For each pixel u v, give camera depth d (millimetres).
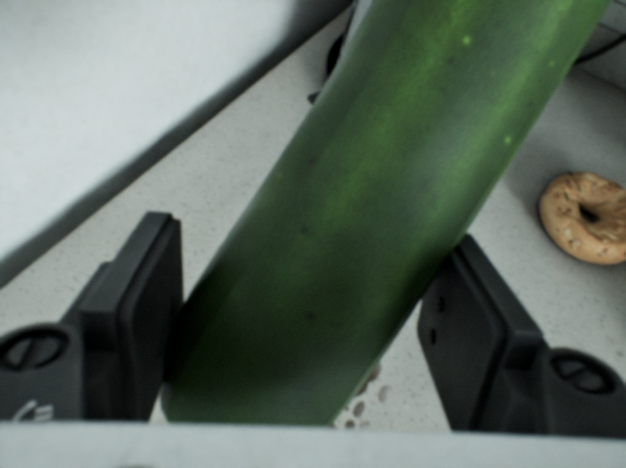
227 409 93
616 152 473
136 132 397
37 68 289
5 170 309
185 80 414
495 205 417
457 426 94
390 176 87
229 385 92
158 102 400
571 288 381
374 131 86
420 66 82
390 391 319
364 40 90
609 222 392
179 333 101
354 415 307
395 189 87
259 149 418
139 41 346
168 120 425
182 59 396
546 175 444
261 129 431
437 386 106
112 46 327
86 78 324
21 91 288
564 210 393
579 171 419
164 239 96
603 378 76
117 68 342
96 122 353
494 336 80
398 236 90
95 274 95
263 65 514
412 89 83
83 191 382
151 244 92
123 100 364
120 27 324
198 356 95
